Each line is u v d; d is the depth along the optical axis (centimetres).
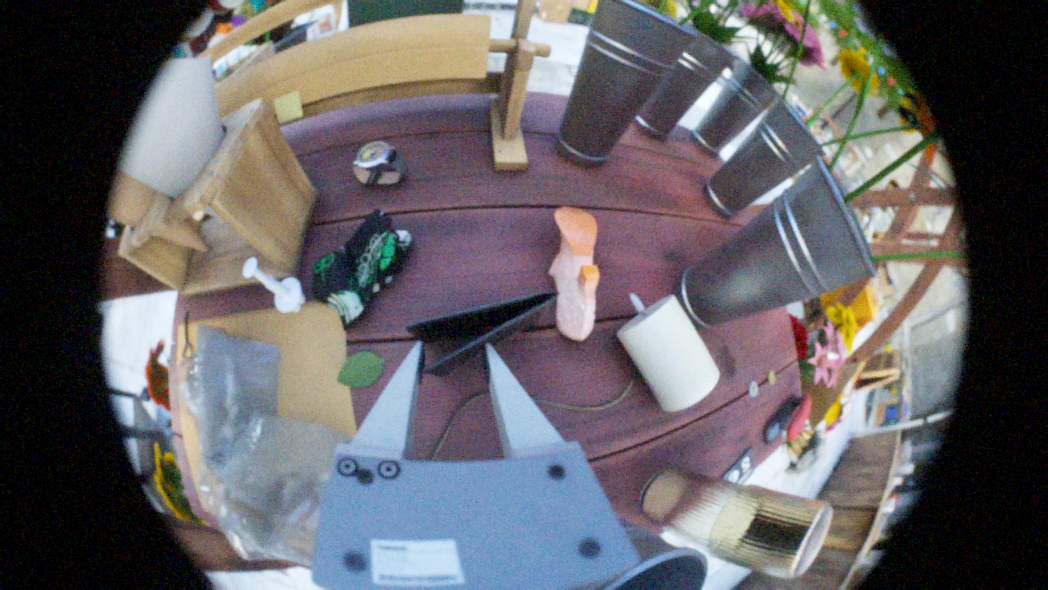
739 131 40.2
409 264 27.2
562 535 5.6
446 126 34.9
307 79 15.8
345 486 5.5
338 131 31.1
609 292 31.1
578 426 25.4
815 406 50.2
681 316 23.7
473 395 24.4
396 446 9.6
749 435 29.0
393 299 25.7
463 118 36.2
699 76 28.6
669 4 237.4
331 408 20.4
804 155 21.5
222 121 9.6
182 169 5.7
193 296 17.1
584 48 22.0
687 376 22.2
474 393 24.5
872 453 74.4
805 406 27.2
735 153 33.1
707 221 40.4
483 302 27.7
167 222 6.2
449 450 22.1
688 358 22.4
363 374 22.4
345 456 6.6
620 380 27.9
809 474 106.5
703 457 26.6
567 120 31.8
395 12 55.4
